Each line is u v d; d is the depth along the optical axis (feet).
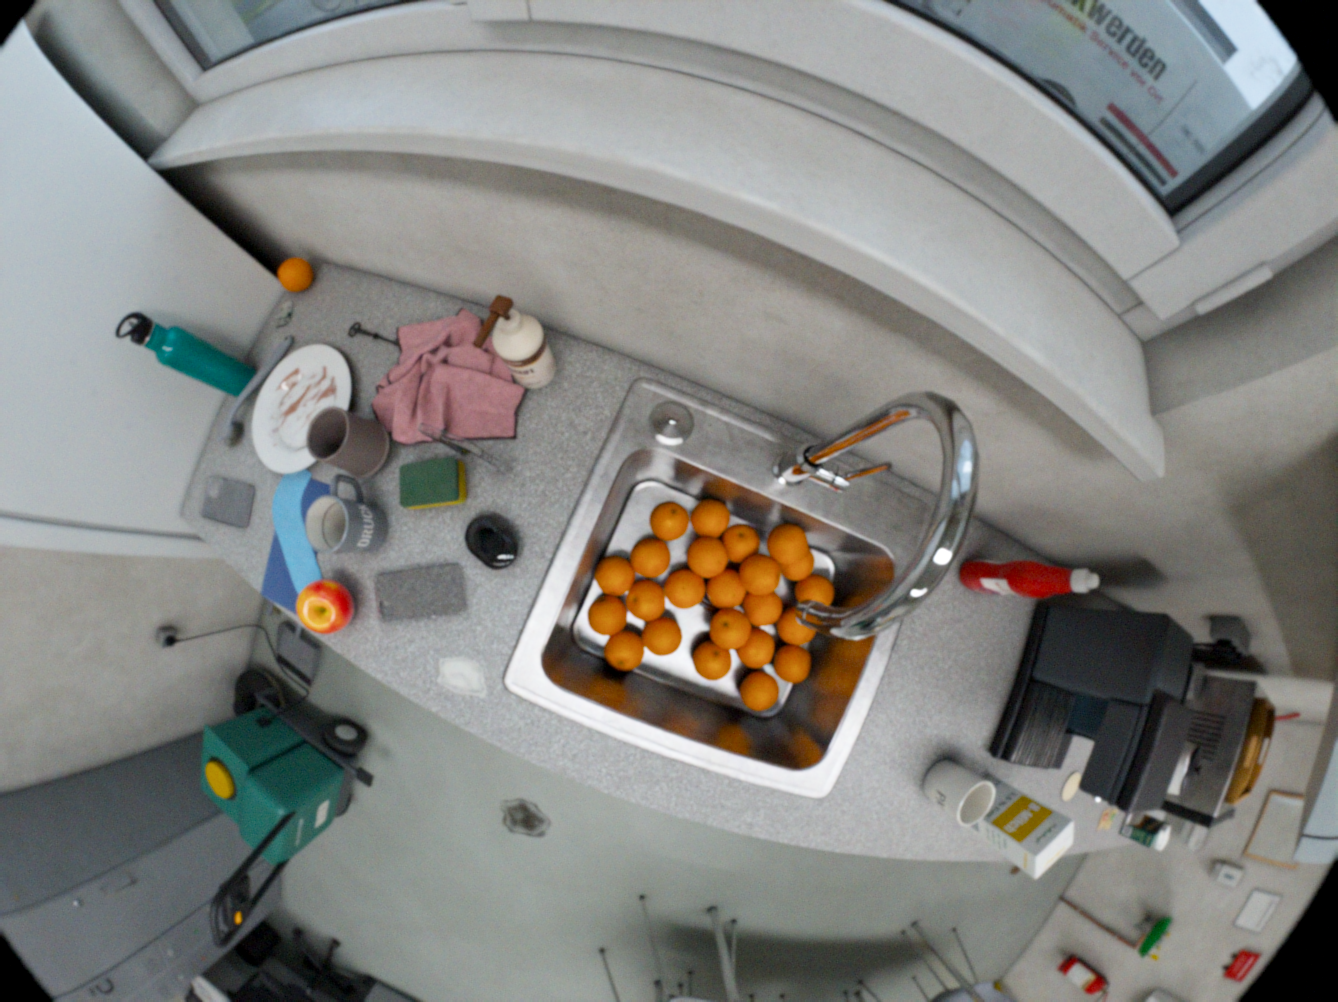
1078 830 1.440
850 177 0.668
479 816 4.052
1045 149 0.432
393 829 3.932
